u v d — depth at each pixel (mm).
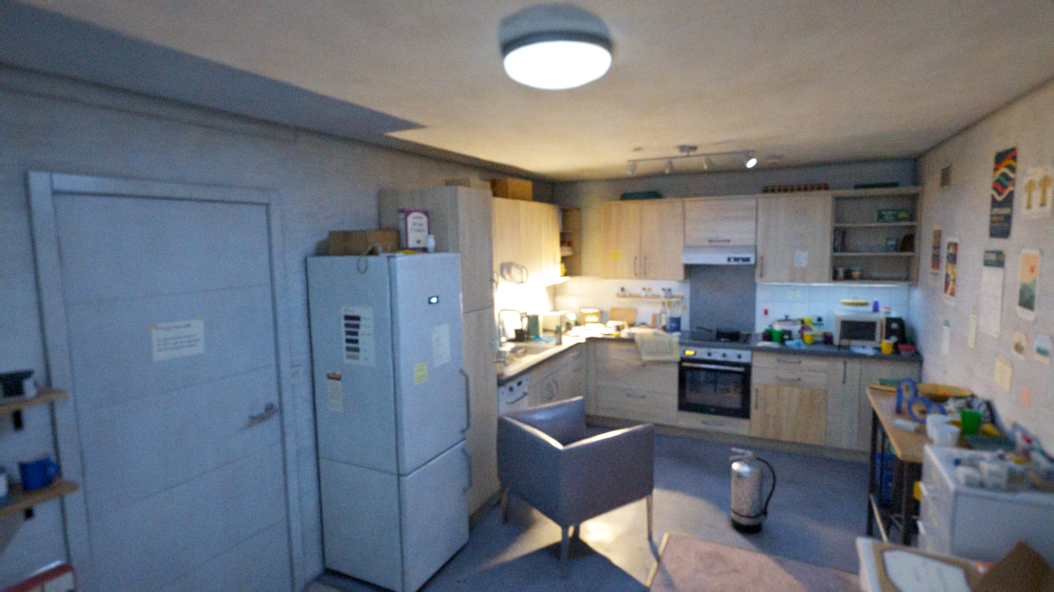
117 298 2013
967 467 1826
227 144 2388
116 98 1990
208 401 2344
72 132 1871
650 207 4935
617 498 3008
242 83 1952
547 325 5296
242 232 2468
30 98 1764
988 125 2754
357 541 2818
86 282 1922
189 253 2252
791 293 4776
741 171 4868
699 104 2395
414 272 2635
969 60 1845
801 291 4742
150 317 2120
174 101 2178
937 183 3660
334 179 2958
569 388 4705
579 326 5514
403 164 3484
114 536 2026
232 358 2441
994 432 2374
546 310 5418
